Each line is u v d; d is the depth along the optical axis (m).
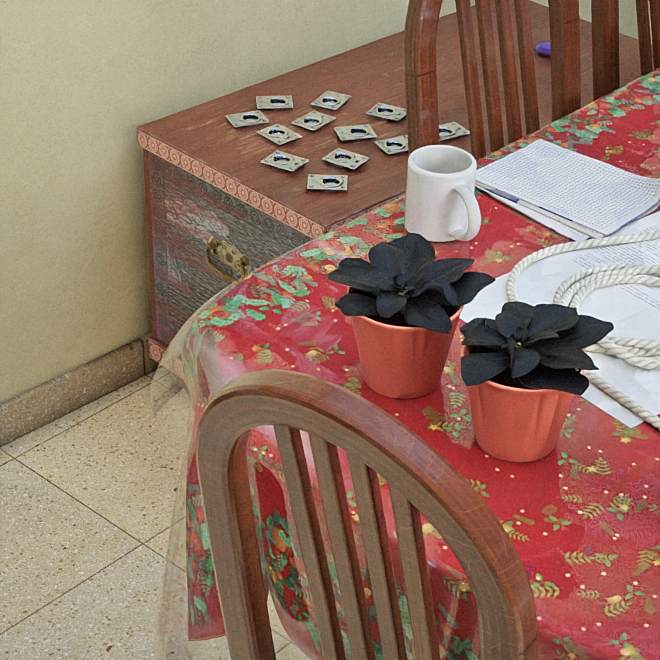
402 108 2.774
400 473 1.146
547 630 1.363
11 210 2.642
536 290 1.833
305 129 2.712
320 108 2.787
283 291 1.820
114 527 2.647
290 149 2.649
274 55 2.941
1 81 2.523
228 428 1.272
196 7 2.756
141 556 2.587
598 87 2.457
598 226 1.942
